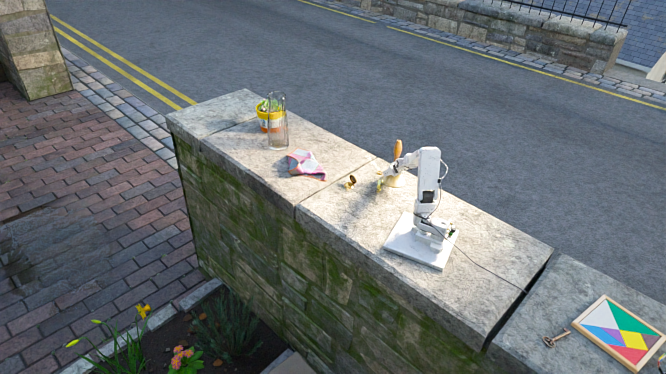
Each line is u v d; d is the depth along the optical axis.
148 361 1.821
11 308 2.105
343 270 1.343
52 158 3.162
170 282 2.277
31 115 3.664
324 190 1.403
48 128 3.503
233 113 1.809
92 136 3.432
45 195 2.812
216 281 2.152
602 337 0.978
